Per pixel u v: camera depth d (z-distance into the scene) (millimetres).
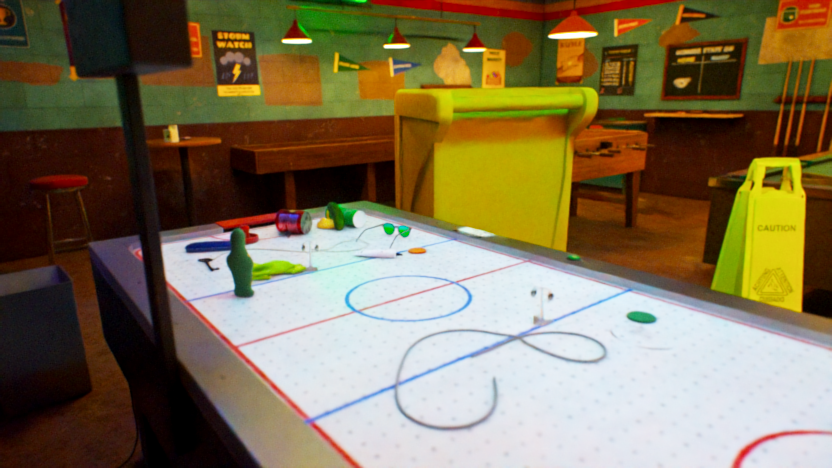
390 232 1982
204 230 2015
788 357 1036
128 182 4887
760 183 2529
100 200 4780
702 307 1268
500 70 7440
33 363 2278
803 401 891
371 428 835
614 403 892
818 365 1005
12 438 2126
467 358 1050
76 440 2103
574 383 954
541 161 2711
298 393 937
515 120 2610
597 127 5307
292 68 5614
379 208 2352
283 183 5190
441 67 6806
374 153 5642
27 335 2244
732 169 6117
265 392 901
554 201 2794
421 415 867
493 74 7374
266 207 5741
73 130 4556
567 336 1138
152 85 4851
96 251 1759
